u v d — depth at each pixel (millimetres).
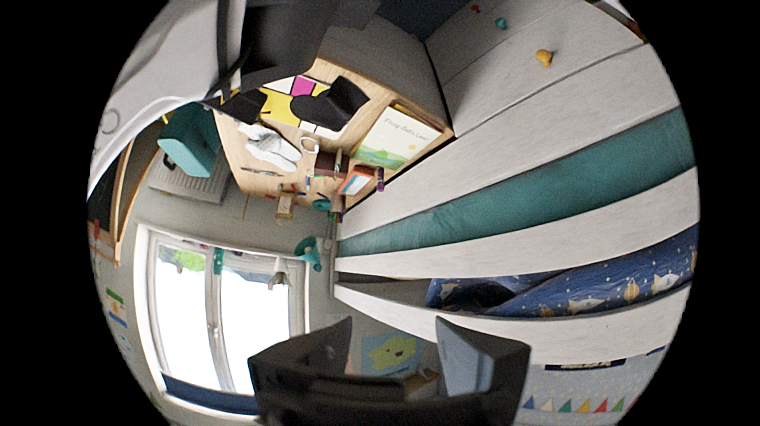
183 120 237
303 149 456
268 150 393
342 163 486
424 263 396
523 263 219
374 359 958
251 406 407
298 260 1025
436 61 478
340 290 813
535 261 204
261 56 54
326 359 65
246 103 94
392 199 557
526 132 236
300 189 711
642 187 71
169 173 419
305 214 984
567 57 139
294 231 920
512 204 268
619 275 89
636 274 65
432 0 390
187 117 247
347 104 310
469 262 302
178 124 225
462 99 370
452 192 365
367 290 1032
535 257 205
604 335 79
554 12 113
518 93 245
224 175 650
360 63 276
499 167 279
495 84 290
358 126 389
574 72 140
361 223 721
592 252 133
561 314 169
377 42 347
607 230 117
